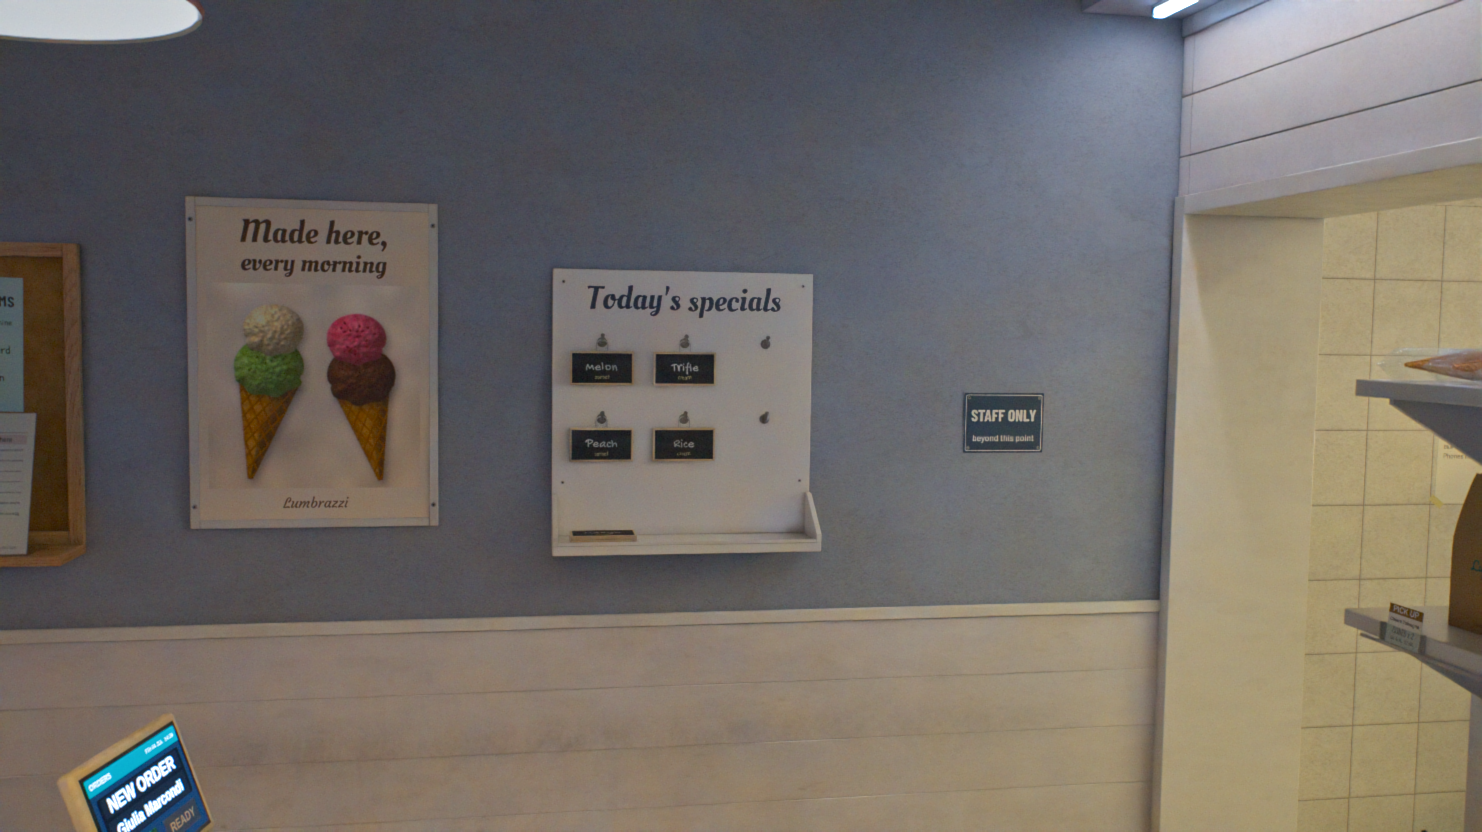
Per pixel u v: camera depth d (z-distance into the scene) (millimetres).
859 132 2892
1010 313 2988
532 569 2829
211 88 2638
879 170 2906
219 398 2678
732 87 2832
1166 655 3069
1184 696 3084
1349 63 2403
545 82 2759
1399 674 3246
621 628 2869
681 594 2894
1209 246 3011
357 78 2689
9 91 2571
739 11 2823
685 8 2801
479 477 2794
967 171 2944
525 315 2787
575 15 2760
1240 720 3116
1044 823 3091
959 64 2922
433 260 2732
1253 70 2724
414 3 2698
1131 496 3077
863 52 2880
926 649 3004
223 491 2693
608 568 2860
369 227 2708
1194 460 3044
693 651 2903
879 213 2914
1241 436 3062
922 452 2973
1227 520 3071
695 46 2811
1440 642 1774
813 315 2903
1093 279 3019
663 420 2842
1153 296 3050
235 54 2642
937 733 3024
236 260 2664
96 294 2627
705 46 2815
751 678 2932
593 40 2771
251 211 2663
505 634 2823
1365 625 1933
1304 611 3127
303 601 2746
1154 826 3123
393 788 2803
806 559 2942
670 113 2812
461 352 2768
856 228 2906
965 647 3021
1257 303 3044
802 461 2907
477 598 2812
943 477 2987
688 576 2894
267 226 2671
